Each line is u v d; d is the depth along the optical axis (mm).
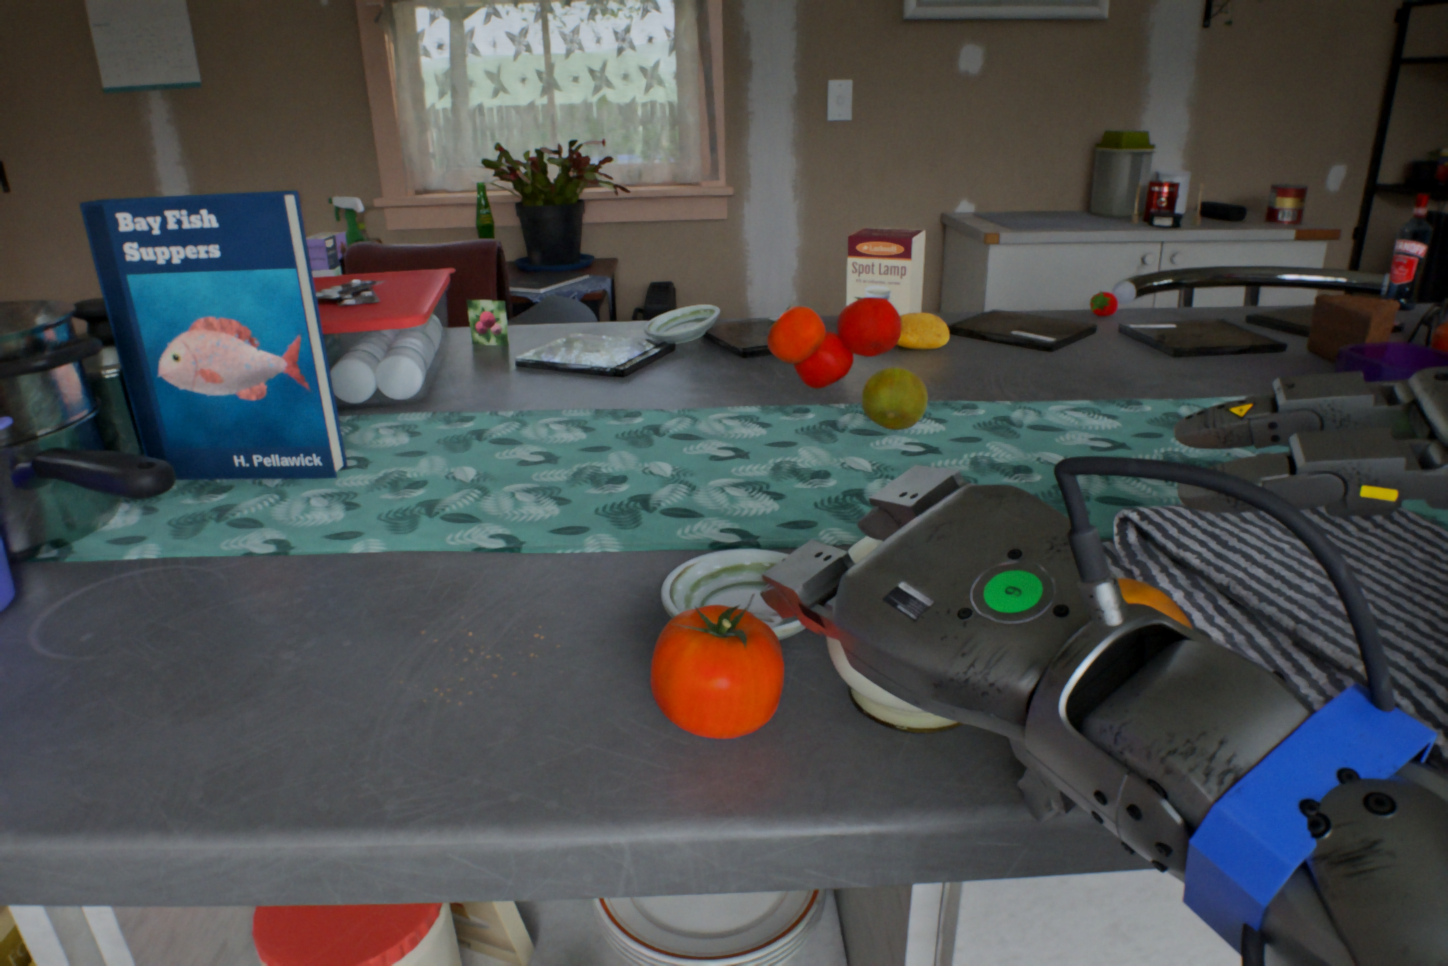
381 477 742
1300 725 220
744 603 529
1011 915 439
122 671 490
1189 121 2731
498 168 2560
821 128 2713
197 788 403
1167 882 434
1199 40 2644
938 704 290
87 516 646
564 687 472
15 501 600
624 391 947
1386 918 182
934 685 284
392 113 2643
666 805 390
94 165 2680
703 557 551
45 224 2739
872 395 692
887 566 315
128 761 421
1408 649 428
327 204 2750
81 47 2554
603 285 2373
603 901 698
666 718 446
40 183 2693
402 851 376
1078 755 244
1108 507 656
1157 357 1023
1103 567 254
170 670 491
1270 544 532
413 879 382
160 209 661
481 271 2104
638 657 496
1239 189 2812
